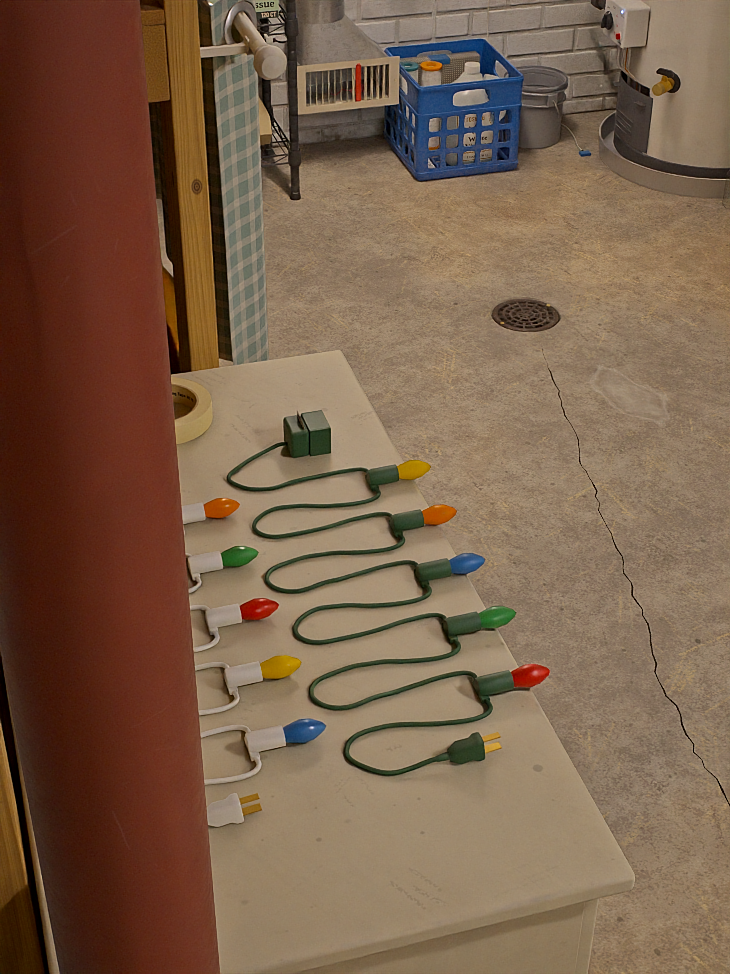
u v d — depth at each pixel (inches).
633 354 137.53
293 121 158.74
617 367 135.64
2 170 20.62
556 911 47.68
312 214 161.11
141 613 25.86
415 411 129.48
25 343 22.23
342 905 45.82
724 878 88.39
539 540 114.77
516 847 47.71
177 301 76.42
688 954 84.02
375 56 164.92
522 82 164.81
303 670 54.36
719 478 121.59
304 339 139.42
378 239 156.34
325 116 175.04
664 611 108.06
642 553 113.54
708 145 163.09
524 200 164.28
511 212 161.79
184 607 27.09
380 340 139.34
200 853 30.65
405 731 51.88
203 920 31.72
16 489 23.92
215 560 58.49
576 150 175.49
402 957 46.69
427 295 146.49
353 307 144.45
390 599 57.64
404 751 51.11
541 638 105.60
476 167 168.77
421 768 50.47
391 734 51.76
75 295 21.93
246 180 76.14
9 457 23.58
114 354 22.83
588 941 49.74
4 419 23.15
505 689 53.10
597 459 123.70
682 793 93.82
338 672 54.13
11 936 47.97
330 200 163.99
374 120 177.34
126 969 30.97
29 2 19.37
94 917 30.05
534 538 114.98
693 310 144.34
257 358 82.40
